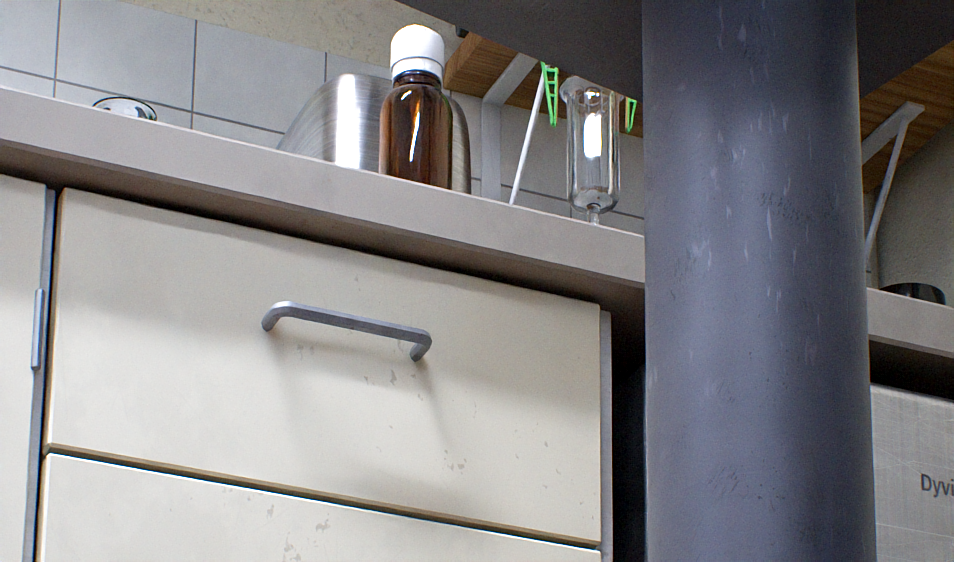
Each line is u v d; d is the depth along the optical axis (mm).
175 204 1943
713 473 1354
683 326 1391
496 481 1991
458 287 2023
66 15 2575
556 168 2773
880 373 2208
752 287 1377
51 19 2567
